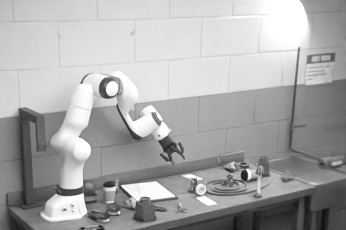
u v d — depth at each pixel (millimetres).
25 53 2803
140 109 3227
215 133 3557
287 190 3179
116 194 3111
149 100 3244
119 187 3213
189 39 3281
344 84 4048
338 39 3904
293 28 3671
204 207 2923
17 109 2852
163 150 3149
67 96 2974
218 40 3390
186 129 3432
